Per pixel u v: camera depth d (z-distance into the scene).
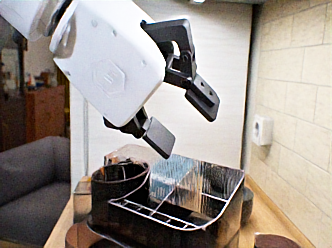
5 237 1.931
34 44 5.166
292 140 0.793
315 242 0.679
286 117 0.830
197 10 1.039
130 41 0.274
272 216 0.865
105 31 0.275
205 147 1.121
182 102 1.088
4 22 0.377
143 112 0.369
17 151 2.099
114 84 0.308
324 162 0.653
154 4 1.027
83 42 0.288
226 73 1.081
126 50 0.279
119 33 0.273
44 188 2.124
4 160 1.975
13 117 3.451
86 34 0.282
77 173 1.108
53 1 0.275
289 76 0.819
